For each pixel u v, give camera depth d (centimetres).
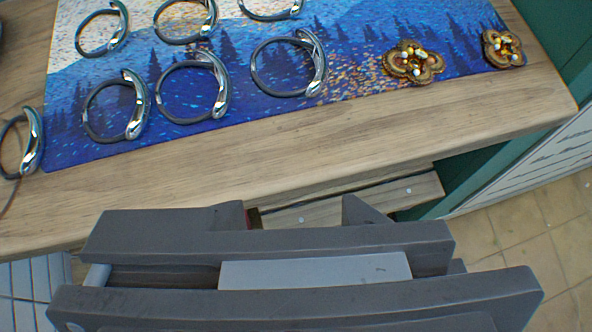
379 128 28.2
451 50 30.9
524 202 102.3
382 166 27.5
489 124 28.4
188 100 28.8
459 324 6.2
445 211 77.9
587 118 41.2
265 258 7.9
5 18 34.4
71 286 7.0
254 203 27.5
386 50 30.8
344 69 29.9
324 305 6.5
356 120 28.5
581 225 98.8
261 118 28.4
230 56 30.5
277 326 6.5
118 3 31.1
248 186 26.4
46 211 25.5
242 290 6.9
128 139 26.3
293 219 56.4
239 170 26.9
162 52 30.8
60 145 27.4
